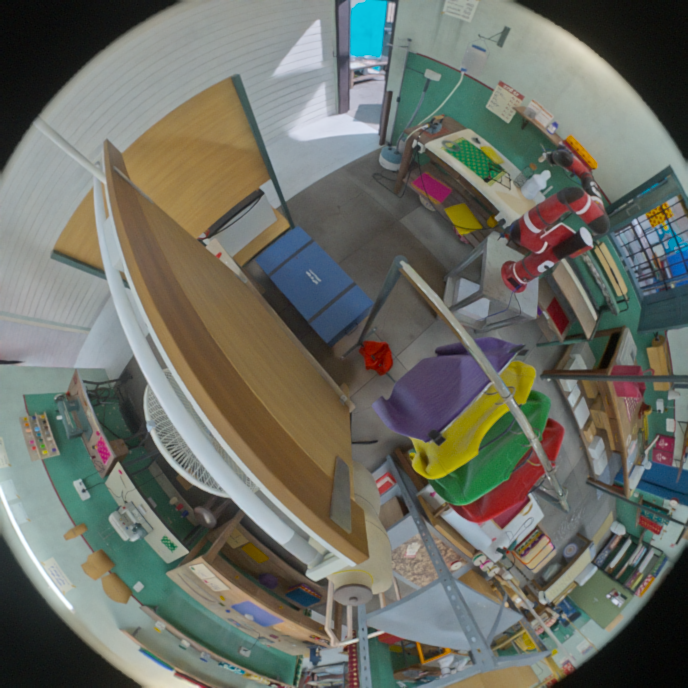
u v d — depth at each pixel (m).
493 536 1.110
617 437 1.134
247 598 0.982
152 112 0.752
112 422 1.644
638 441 1.014
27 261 0.565
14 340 0.685
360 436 1.901
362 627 0.482
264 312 0.983
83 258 0.548
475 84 0.775
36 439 0.599
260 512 0.230
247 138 0.764
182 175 0.700
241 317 0.541
